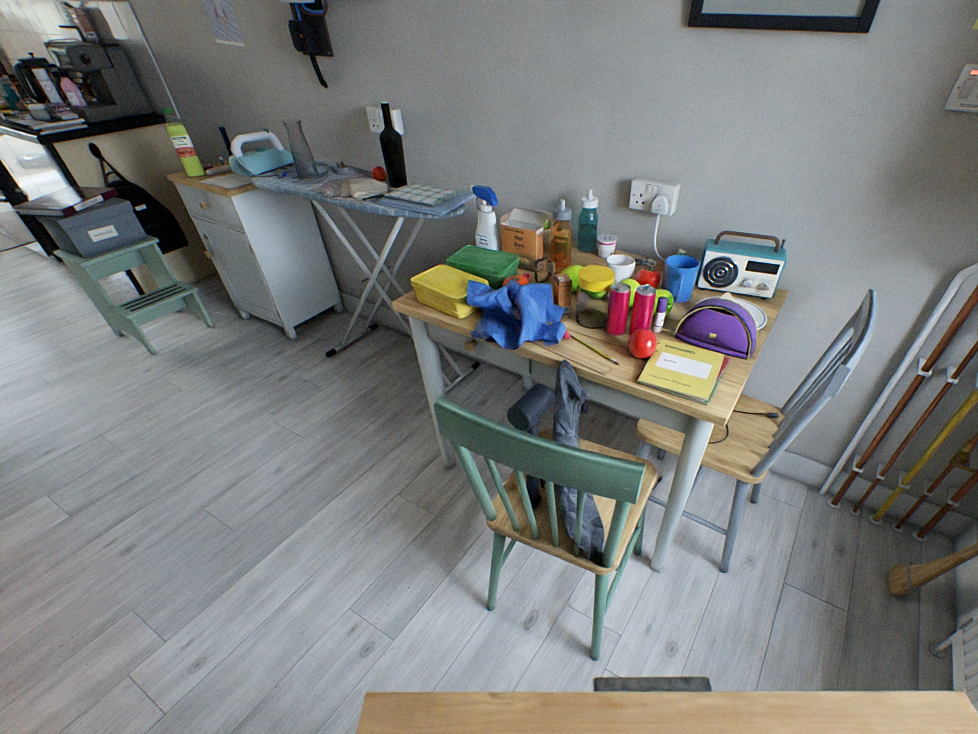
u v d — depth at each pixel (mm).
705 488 1857
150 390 2299
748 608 1500
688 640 1426
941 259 1256
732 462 1348
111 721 1267
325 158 2218
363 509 1780
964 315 1239
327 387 2319
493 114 1666
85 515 1758
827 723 580
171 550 1650
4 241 3610
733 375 1157
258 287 2462
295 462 1955
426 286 1346
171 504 1796
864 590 1545
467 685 1334
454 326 1335
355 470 1923
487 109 1667
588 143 1555
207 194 2196
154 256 2539
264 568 1600
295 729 1255
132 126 2567
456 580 1569
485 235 1575
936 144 1134
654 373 1137
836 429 1689
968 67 1032
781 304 1414
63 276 3193
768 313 1375
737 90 1271
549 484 893
